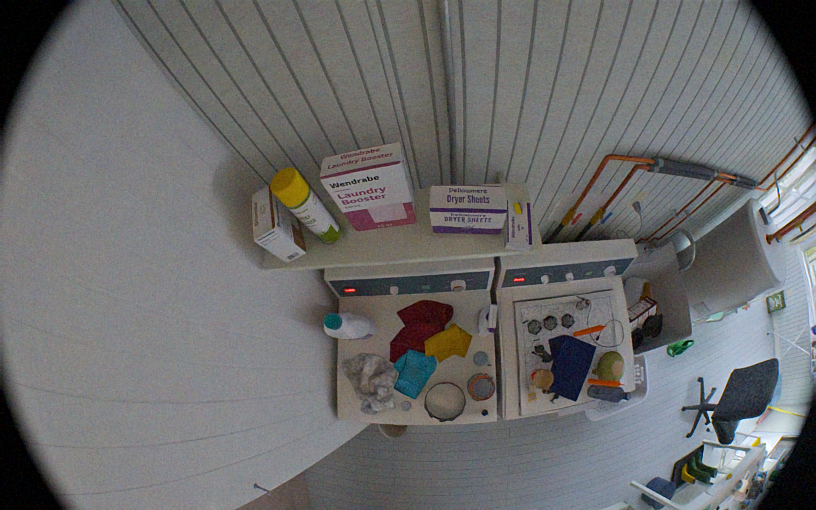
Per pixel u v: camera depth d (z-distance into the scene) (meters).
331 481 1.558
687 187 0.600
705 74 0.202
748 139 0.256
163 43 0.212
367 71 0.400
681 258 1.019
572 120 0.477
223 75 0.340
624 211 0.827
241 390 0.520
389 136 0.567
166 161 0.344
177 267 0.388
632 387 0.786
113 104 0.180
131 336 0.254
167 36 0.203
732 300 0.591
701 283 0.804
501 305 1.053
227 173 0.541
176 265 0.386
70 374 0.108
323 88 0.426
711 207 0.677
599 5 0.204
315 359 0.944
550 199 0.797
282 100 0.437
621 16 0.204
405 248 0.616
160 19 0.162
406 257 0.608
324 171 0.459
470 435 1.594
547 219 0.925
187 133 0.388
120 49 0.140
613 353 0.795
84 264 0.172
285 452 0.616
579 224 0.952
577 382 0.854
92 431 0.109
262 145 0.550
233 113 0.437
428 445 1.611
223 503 0.308
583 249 0.903
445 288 1.059
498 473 1.428
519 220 0.558
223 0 0.195
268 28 0.278
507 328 1.013
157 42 0.202
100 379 0.165
